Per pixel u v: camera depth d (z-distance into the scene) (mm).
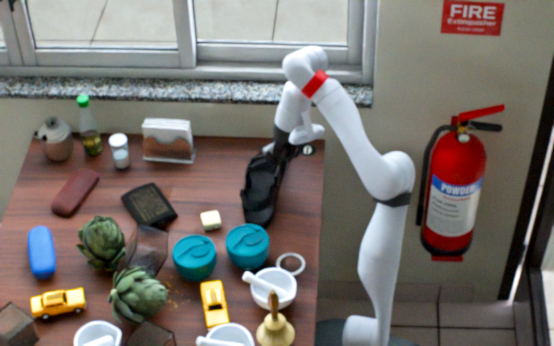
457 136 2354
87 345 1942
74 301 2068
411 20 2239
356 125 2032
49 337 2033
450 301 3003
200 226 2264
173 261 2127
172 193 2345
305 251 2203
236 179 2376
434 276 2928
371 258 2091
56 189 2361
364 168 2023
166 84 2462
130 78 2484
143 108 2508
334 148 2563
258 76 2453
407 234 2794
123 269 2172
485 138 2495
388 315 2155
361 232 2802
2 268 2176
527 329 2702
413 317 2971
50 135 2372
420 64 2334
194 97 2423
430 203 2498
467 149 2355
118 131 2575
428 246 2598
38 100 2512
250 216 2247
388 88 2398
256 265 2152
